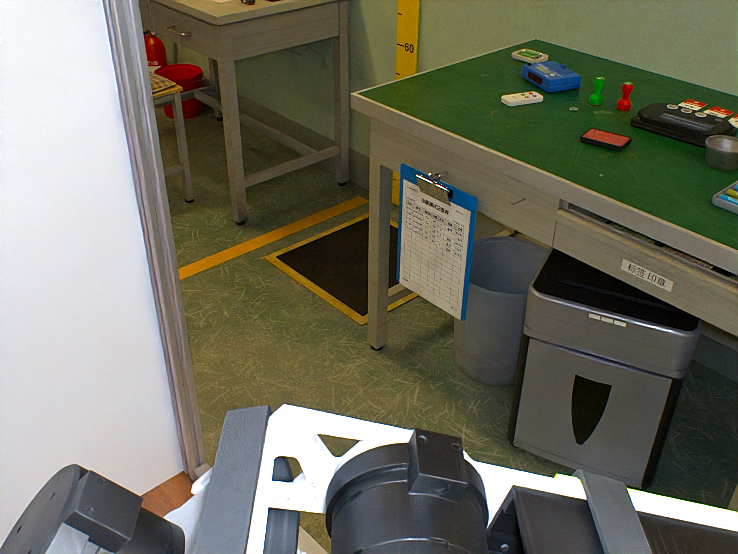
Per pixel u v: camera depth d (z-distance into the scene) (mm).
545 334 1656
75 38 574
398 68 2635
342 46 2753
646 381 1592
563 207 1479
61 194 618
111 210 655
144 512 292
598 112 1725
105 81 604
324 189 3038
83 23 574
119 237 671
